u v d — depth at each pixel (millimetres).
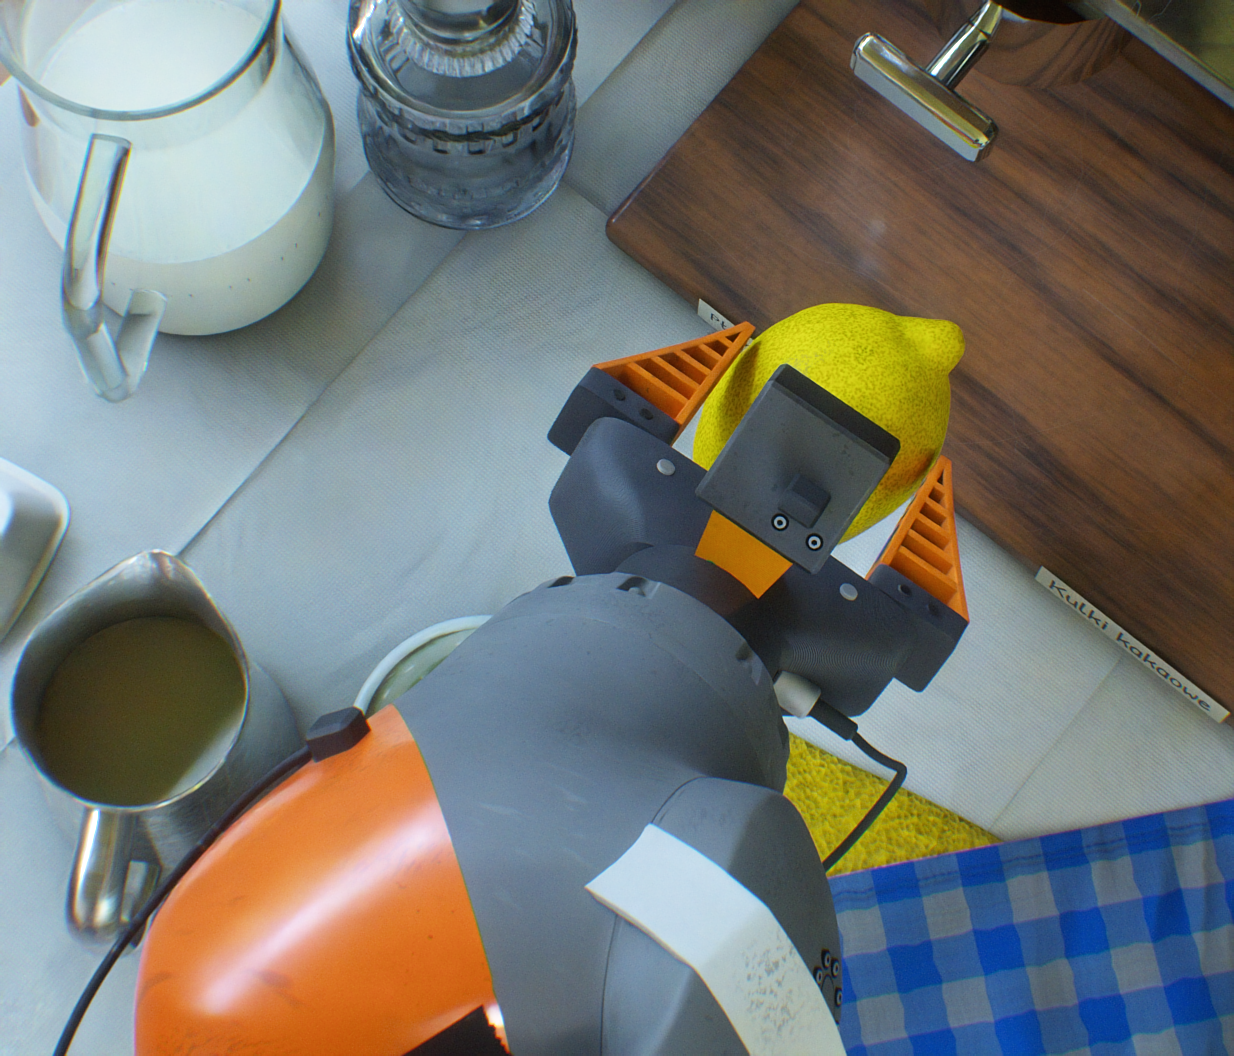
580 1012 695
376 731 757
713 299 1115
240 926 704
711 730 790
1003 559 1107
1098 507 1099
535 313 1125
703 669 803
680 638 808
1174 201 1140
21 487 1080
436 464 1104
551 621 804
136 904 1002
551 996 694
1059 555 1092
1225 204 1141
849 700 907
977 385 1111
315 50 1152
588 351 1121
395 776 725
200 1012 697
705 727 789
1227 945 1066
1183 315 1125
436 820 711
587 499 899
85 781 996
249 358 1111
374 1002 689
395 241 1130
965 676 1092
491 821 711
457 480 1102
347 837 712
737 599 865
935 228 1130
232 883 715
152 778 998
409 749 736
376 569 1090
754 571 866
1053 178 1139
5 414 1098
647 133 1151
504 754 728
